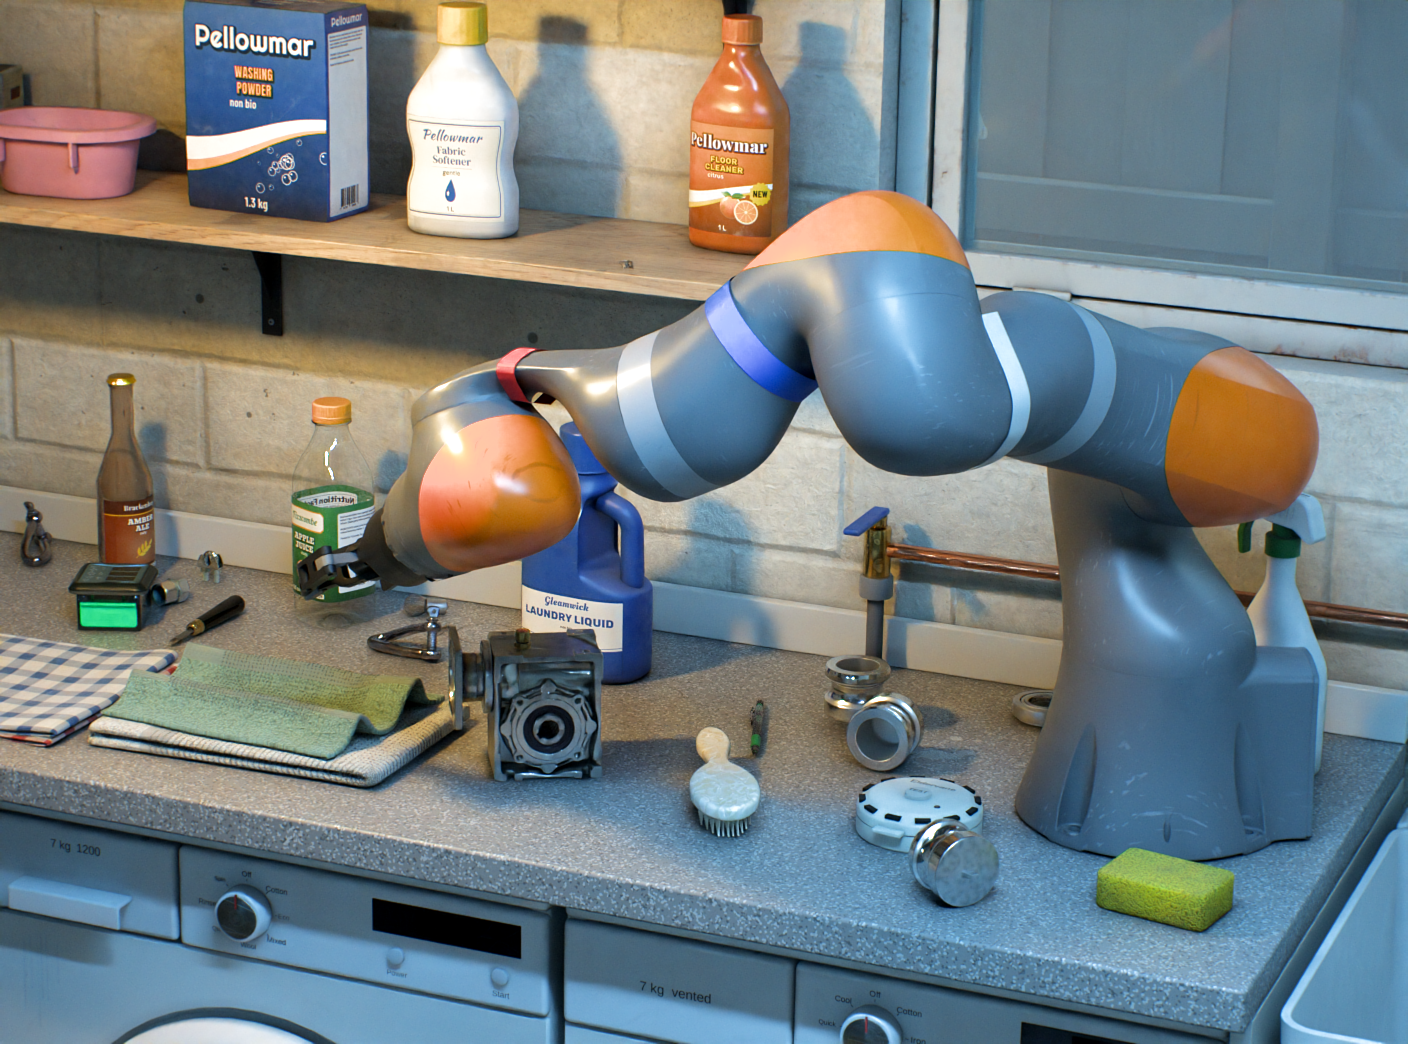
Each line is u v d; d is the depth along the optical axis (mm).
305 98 3308
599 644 3305
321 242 3257
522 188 3427
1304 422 2827
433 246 3240
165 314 3637
